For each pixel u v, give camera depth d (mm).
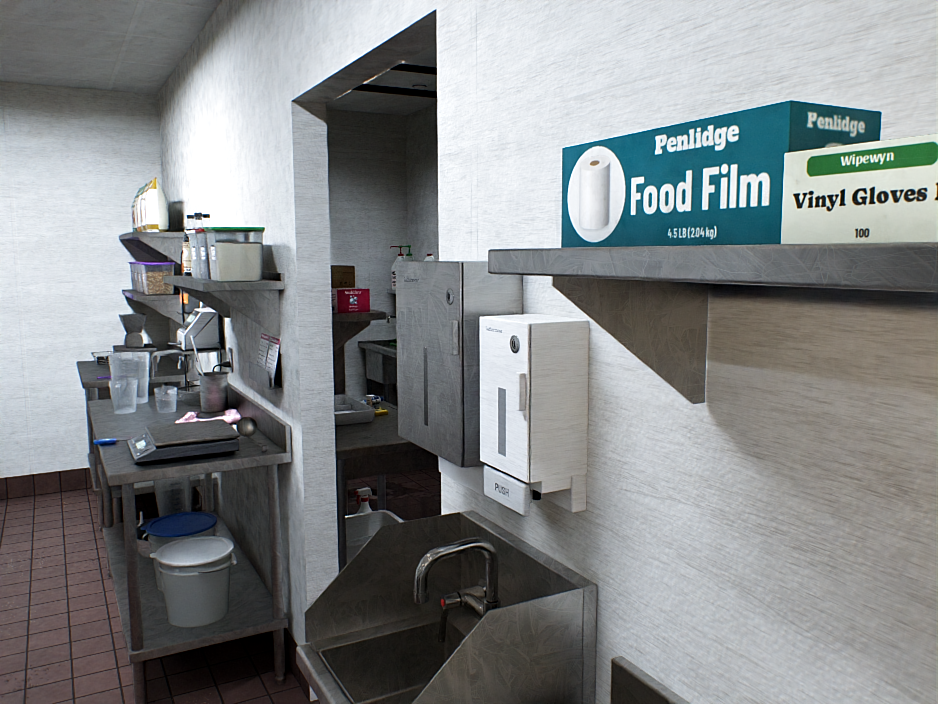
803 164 625
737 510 981
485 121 1472
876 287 497
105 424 3325
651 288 953
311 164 2638
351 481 5582
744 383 958
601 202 877
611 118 1149
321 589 2815
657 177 795
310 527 2771
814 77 846
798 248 546
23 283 5139
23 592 3772
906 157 555
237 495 3792
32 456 5269
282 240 2785
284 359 2862
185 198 4618
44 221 5159
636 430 1143
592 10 1172
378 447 2950
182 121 4541
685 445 1055
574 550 1301
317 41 2308
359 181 6151
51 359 5262
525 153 1358
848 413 835
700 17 984
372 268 6278
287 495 2946
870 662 830
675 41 1025
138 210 4984
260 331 3165
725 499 997
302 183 2630
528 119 1343
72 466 5391
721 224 724
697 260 631
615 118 1141
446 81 1602
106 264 5361
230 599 3090
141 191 5082
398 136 6266
